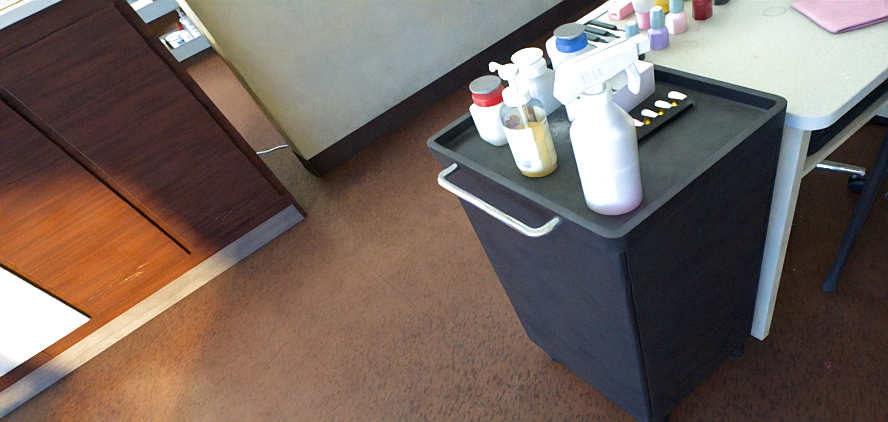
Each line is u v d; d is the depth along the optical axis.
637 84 0.588
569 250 0.767
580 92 0.567
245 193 1.855
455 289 1.647
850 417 1.137
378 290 1.727
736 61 0.868
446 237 1.806
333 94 2.088
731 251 0.887
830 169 1.481
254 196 1.880
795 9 0.921
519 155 0.756
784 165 0.862
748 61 0.860
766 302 1.167
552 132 0.848
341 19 1.956
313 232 2.007
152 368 1.759
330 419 1.459
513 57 0.833
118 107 1.504
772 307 1.194
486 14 2.305
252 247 2.011
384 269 1.782
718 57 0.887
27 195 1.486
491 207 0.745
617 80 0.837
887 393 1.149
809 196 1.536
